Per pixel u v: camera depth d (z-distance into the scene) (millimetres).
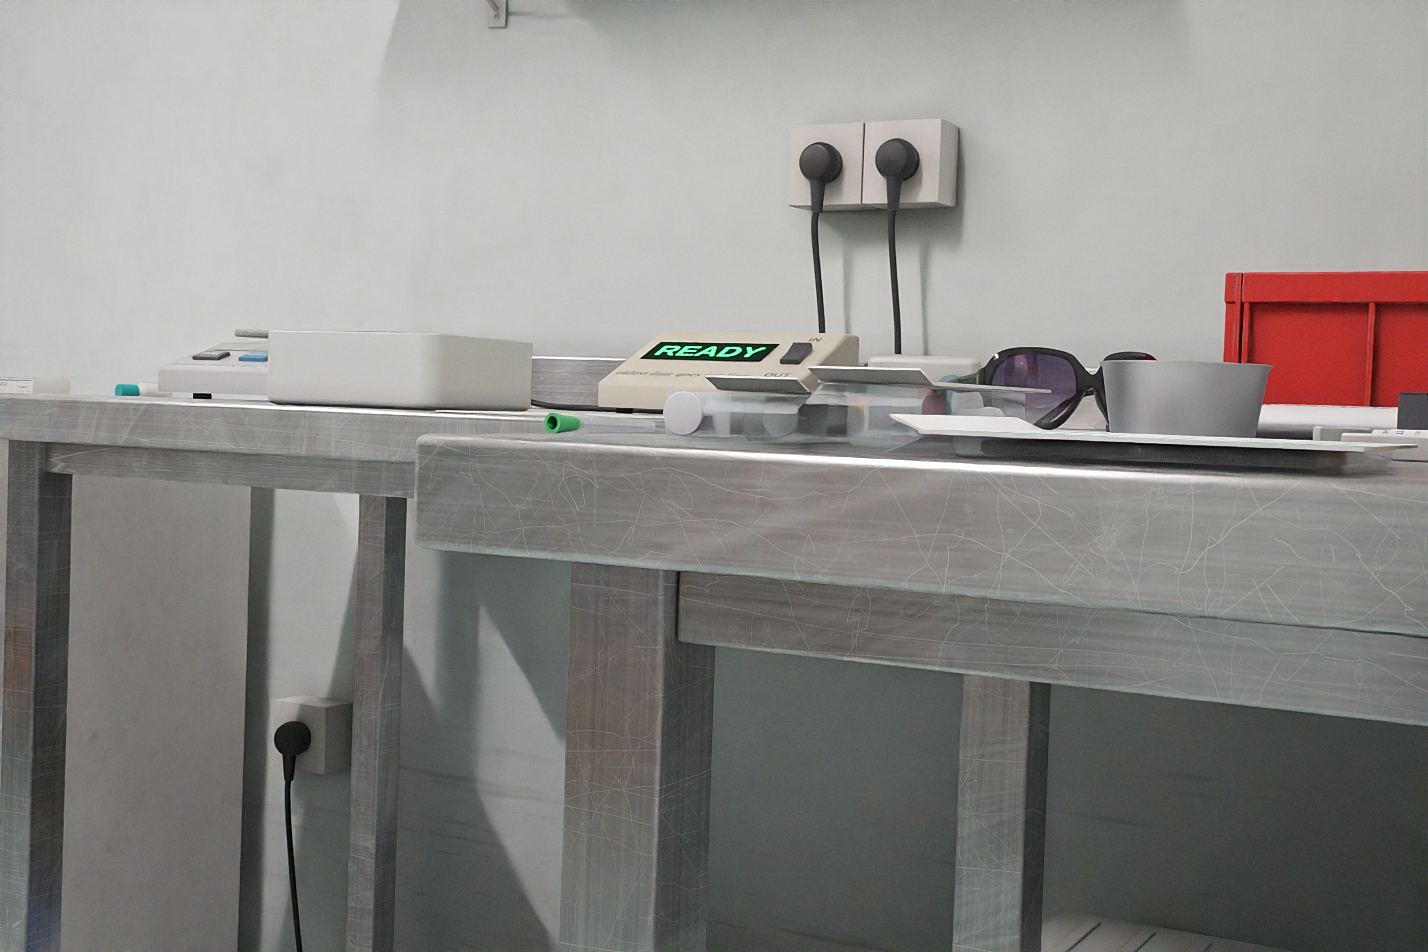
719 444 589
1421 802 1552
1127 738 1676
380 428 1326
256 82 2196
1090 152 1685
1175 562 474
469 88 2039
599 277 1957
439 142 2061
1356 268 1571
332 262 2142
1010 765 958
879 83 1790
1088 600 486
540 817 2006
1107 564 483
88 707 1925
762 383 646
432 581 2076
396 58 2090
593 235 1960
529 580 2009
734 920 1886
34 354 2397
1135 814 1674
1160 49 1652
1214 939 1410
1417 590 445
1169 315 1651
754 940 1874
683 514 547
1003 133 1727
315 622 2164
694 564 546
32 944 1586
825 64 1819
